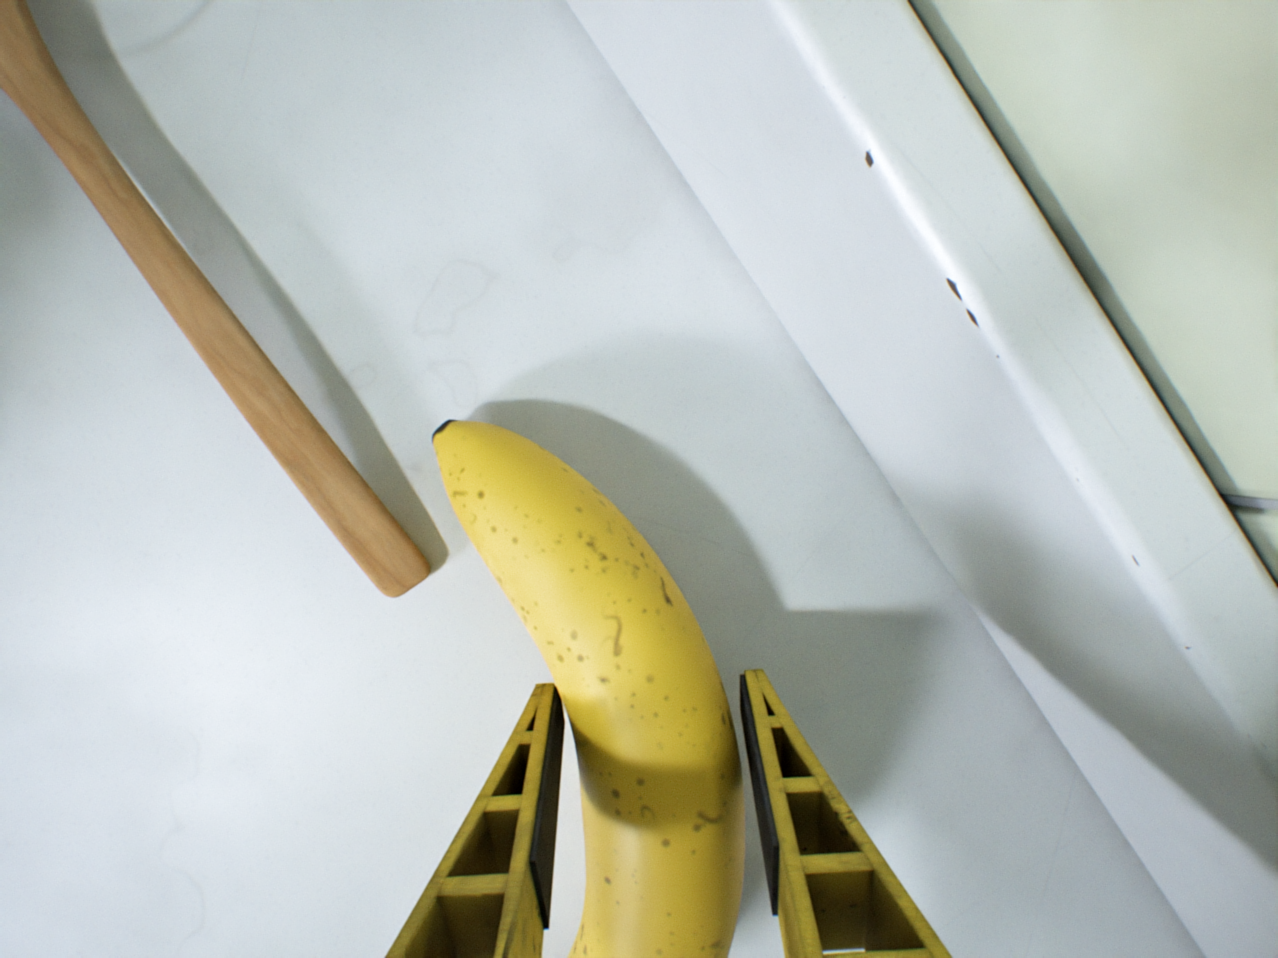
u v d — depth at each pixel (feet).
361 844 0.584
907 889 0.613
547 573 0.475
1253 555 0.341
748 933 0.606
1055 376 0.330
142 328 0.556
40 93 0.501
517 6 0.562
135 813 0.572
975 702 0.610
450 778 0.586
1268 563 0.360
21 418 0.554
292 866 0.581
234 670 0.572
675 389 0.583
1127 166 0.291
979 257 0.326
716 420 0.586
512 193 0.568
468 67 0.562
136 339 0.556
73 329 0.553
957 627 0.606
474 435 0.513
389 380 0.569
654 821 0.466
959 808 0.613
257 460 0.566
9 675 0.561
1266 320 0.279
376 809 0.583
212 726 0.572
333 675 0.576
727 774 0.478
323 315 0.564
